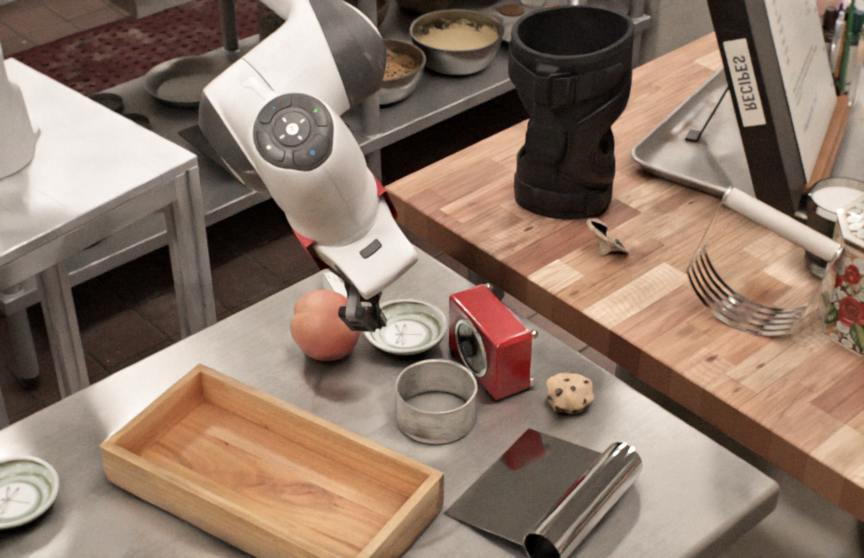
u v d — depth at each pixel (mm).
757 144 1623
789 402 1437
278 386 1481
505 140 1882
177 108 3313
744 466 1374
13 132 1803
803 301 1579
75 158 1842
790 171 1653
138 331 3010
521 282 1637
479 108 3809
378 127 3194
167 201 1841
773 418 1417
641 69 2049
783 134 1637
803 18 1755
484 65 3406
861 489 1339
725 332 1534
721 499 1337
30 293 2716
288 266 3204
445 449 1398
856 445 1383
